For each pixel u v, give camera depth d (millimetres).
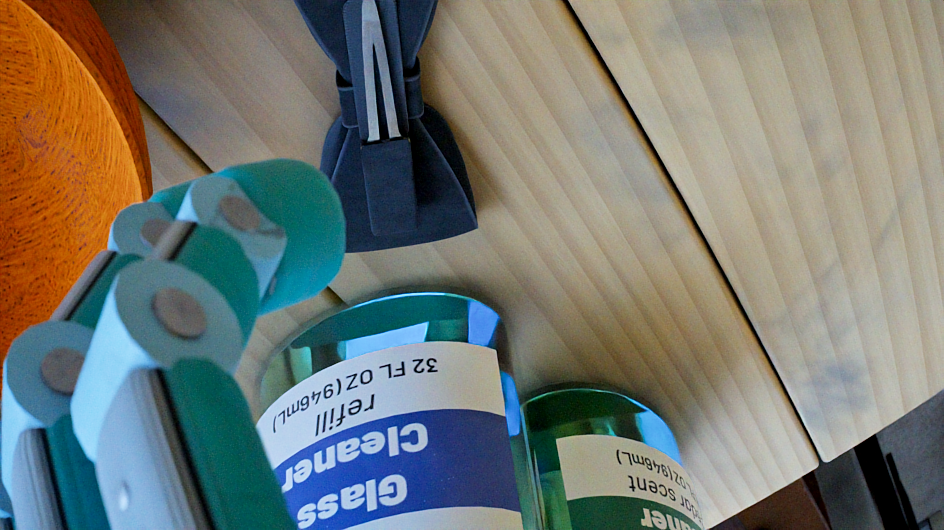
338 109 249
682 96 261
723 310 322
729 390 352
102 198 222
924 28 254
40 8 159
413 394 264
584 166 273
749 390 354
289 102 246
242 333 95
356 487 249
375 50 225
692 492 337
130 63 231
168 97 239
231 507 73
